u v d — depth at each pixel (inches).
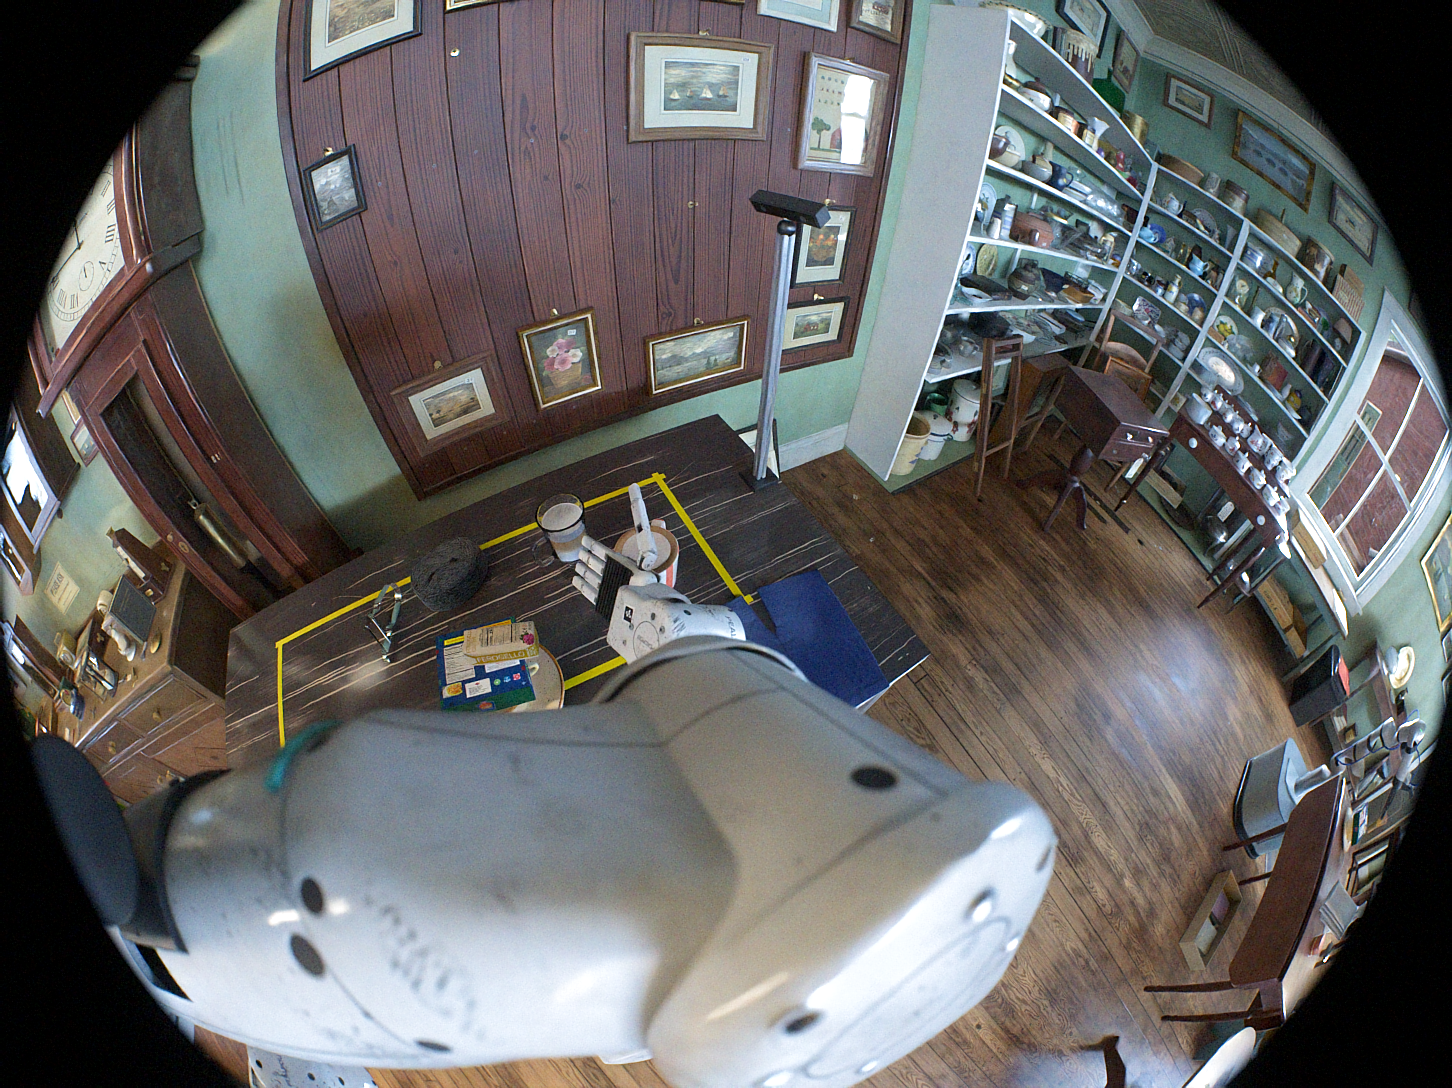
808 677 26.44
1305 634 44.55
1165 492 80.60
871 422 73.58
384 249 24.20
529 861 2.38
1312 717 34.86
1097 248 58.25
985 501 76.60
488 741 3.51
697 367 52.02
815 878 2.23
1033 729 50.35
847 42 25.36
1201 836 34.44
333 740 2.62
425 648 25.99
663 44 21.03
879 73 28.71
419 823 2.29
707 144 31.60
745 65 25.31
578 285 37.31
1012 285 59.85
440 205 24.48
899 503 74.83
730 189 36.58
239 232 13.69
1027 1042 22.03
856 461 80.84
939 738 50.36
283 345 23.61
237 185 10.49
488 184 25.44
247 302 18.42
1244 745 42.09
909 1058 24.38
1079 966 27.83
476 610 28.11
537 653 22.28
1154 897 30.92
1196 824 36.11
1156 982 20.64
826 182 40.05
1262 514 43.11
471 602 28.45
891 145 38.11
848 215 44.35
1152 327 71.54
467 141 21.45
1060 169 41.20
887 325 60.71
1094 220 66.15
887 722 51.84
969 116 30.77
